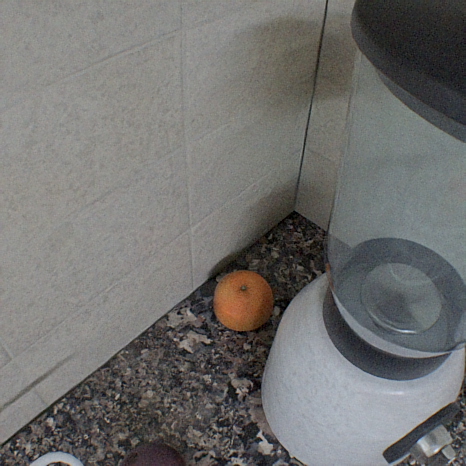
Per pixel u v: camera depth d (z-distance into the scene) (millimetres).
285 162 529
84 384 441
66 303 364
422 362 280
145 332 486
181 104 345
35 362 372
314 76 474
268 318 488
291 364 342
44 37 228
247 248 569
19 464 380
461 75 142
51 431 405
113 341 451
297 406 340
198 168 406
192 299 517
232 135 419
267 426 423
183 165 389
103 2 243
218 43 337
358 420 310
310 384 325
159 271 449
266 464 398
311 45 435
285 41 399
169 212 409
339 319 299
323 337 322
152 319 488
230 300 464
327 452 350
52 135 270
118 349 470
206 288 527
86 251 352
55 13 225
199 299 517
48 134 267
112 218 355
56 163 284
